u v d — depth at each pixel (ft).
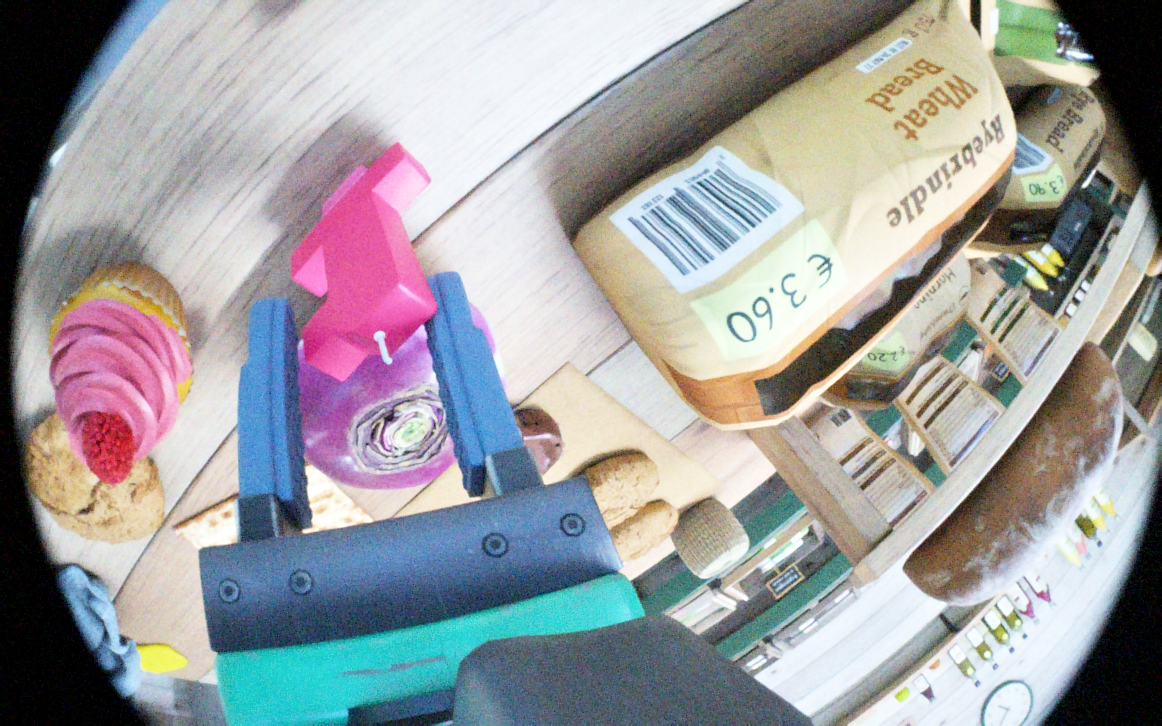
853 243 0.574
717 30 0.617
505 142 0.603
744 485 1.958
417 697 0.195
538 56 0.542
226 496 0.726
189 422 0.601
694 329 0.603
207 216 0.456
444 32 0.470
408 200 0.495
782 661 6.215
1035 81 0.856
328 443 0.533
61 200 0.316
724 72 0.673
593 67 0.584
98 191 0.347
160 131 0.361
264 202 0.490
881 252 0.590
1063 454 0.774
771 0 0.610
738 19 0.616
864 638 5.840
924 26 0.627
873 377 1.204
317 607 0.224
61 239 0.339
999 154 0.569
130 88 0.308
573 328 0.890
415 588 0.247
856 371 1.205
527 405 0.963
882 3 0.688
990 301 1.650
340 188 0.525
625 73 0.611
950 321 1.145
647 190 0.668
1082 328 0.755
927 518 0.794
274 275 0.554
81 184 0.326
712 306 0.585
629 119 0.663
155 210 0.409
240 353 0.590
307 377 0.514
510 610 0.252
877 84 0.600
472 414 0.354
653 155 0.724
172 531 0.699
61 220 0.328
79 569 0.581
